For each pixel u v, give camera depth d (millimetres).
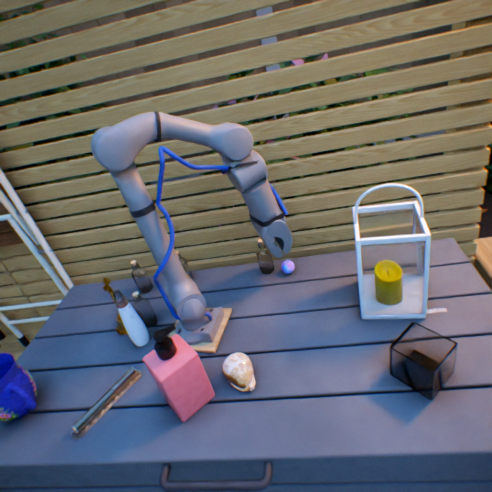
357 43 814
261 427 633
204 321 831
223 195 1050
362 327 770
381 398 631
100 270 1244
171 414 693
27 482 757
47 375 849
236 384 694
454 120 888
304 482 665
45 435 713
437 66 827
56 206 1113
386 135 921
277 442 606
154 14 813
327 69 847
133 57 864
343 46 819
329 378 685
